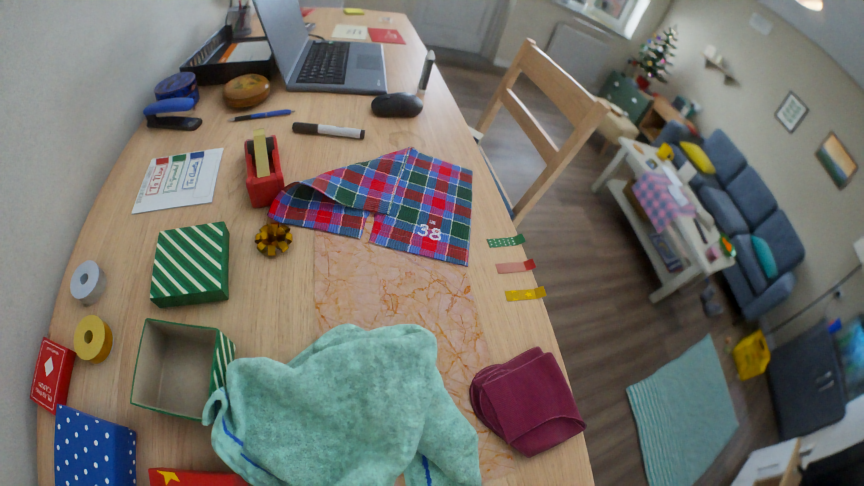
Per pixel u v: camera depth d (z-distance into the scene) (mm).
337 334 296
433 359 287
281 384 237
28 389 143
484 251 443
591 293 1381
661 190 1332
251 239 376
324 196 438
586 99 648
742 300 1410
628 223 1813
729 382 1174
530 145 2060
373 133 555
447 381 321
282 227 380
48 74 181
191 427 226
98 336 223
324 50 726
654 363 1194
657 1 2157
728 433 937
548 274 1396
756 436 913
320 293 354
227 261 344
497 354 352
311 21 925
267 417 243
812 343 823
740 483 628
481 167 559
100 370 217
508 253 450
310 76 620
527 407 301
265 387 243
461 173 531
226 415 221
